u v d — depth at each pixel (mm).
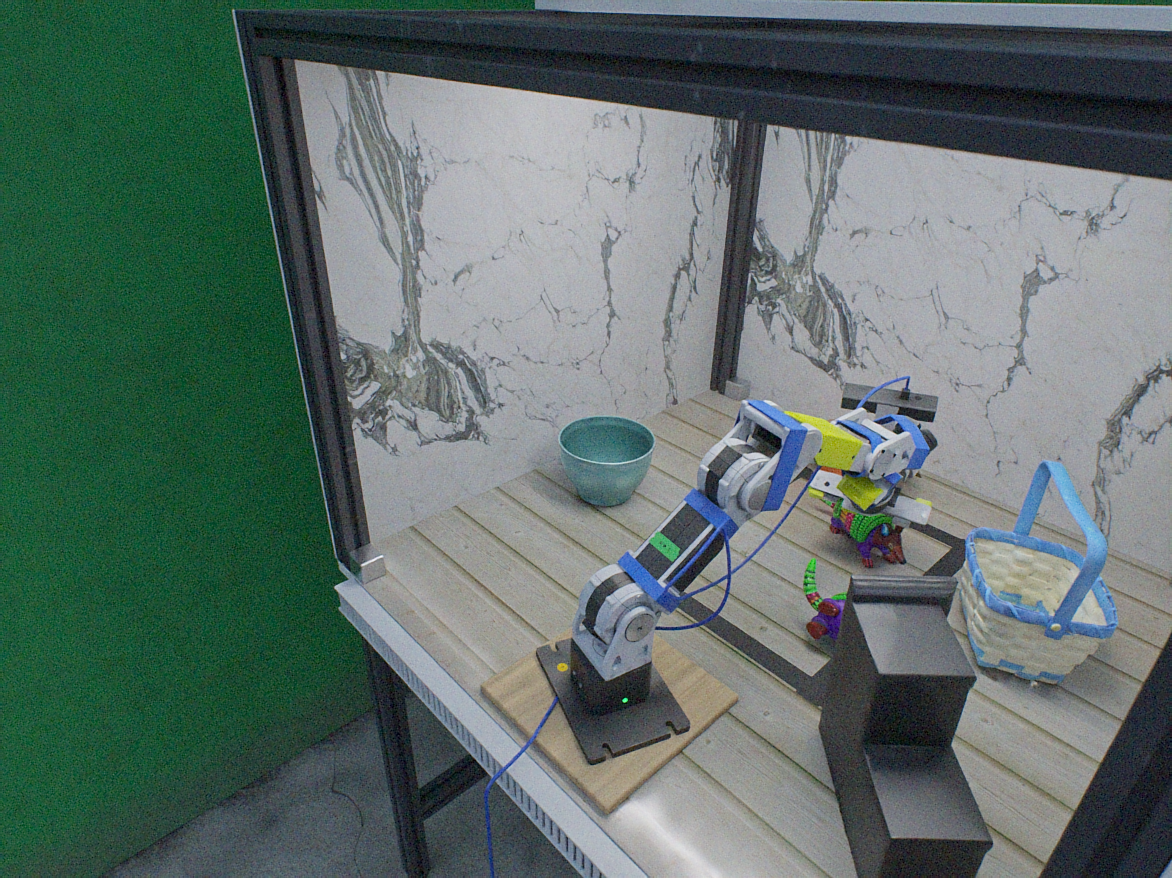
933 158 1204
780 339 1536
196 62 1134
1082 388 1155
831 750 839
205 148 1185
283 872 1560
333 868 1568
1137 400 1106
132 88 1091
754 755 861
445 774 1513
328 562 1652
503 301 1182
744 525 1239
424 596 1083
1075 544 1207
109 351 1198
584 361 1361
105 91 1070
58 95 1035
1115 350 1106
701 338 1579
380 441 1123
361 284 1006
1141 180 1017
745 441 899
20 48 990
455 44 556
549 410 1347
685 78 419
